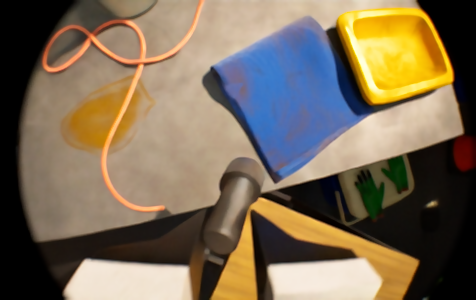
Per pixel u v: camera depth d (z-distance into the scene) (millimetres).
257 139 262
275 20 281
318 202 1194
